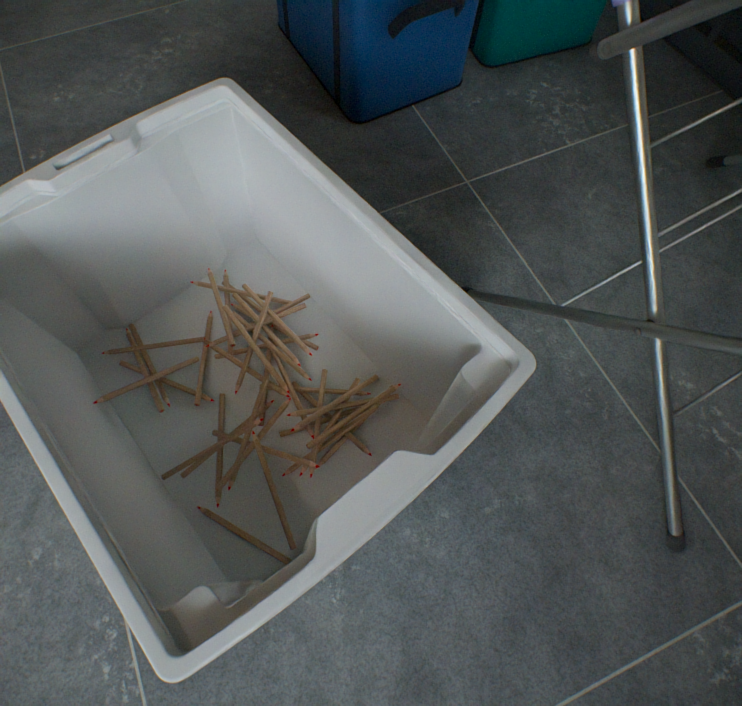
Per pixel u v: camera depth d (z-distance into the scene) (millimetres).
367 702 639
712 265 911
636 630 670
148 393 813
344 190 600
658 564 703
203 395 802
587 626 672
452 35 990
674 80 1117
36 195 632
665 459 632
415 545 717
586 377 822
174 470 744
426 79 1052
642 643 664
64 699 644
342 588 695
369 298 702
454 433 493
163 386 818
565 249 929
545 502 740
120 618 682
